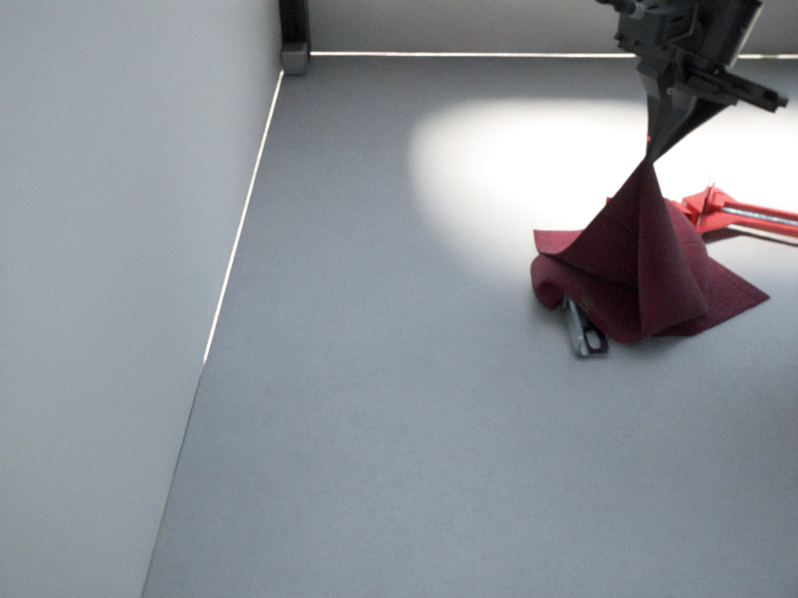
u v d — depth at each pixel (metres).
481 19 1.234
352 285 0.830
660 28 0.602
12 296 0.373
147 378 0.575
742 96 0.646
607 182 0.983
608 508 0.622
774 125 1.095
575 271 0.796
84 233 0.457
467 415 0.695
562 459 0.659
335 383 0.724
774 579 0.577
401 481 0.642
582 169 1.006
